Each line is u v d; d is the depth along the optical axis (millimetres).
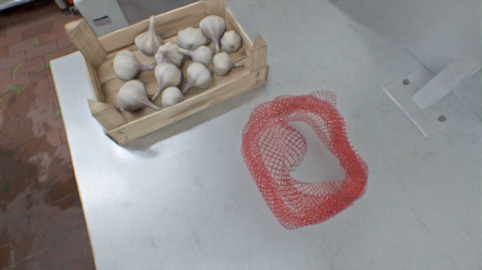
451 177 411
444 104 463
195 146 438
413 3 83
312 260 361
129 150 436
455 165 419
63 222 1191
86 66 454
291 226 381
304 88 488
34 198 1240
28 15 1795
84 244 1149
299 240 372
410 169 417
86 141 444
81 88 493
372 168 418
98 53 496
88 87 494
